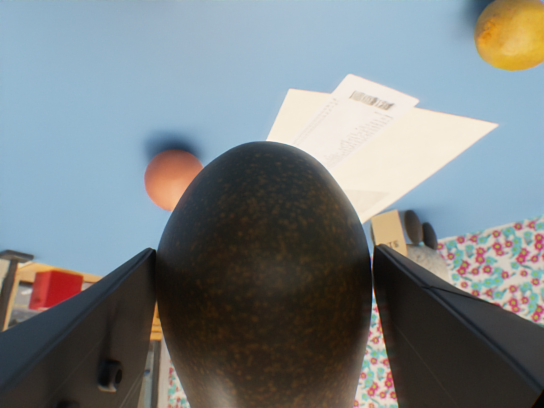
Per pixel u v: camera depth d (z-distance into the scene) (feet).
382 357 1.895
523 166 1.111
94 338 0.189
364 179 1.198
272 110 0.847
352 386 0.232
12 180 1.173
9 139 0.936
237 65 0.710
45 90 0.759
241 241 0.209
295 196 0.224
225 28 0.623
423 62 0.692
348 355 0.221
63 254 2.123
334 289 0.212
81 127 0.898
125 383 0.223
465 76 0.723
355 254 0.229
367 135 0.944
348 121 0.885
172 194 0.899
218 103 0.820
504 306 1.578
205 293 0.212
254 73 0.731
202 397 0.232
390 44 0.652
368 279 0.243
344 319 0.217
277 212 0.216
